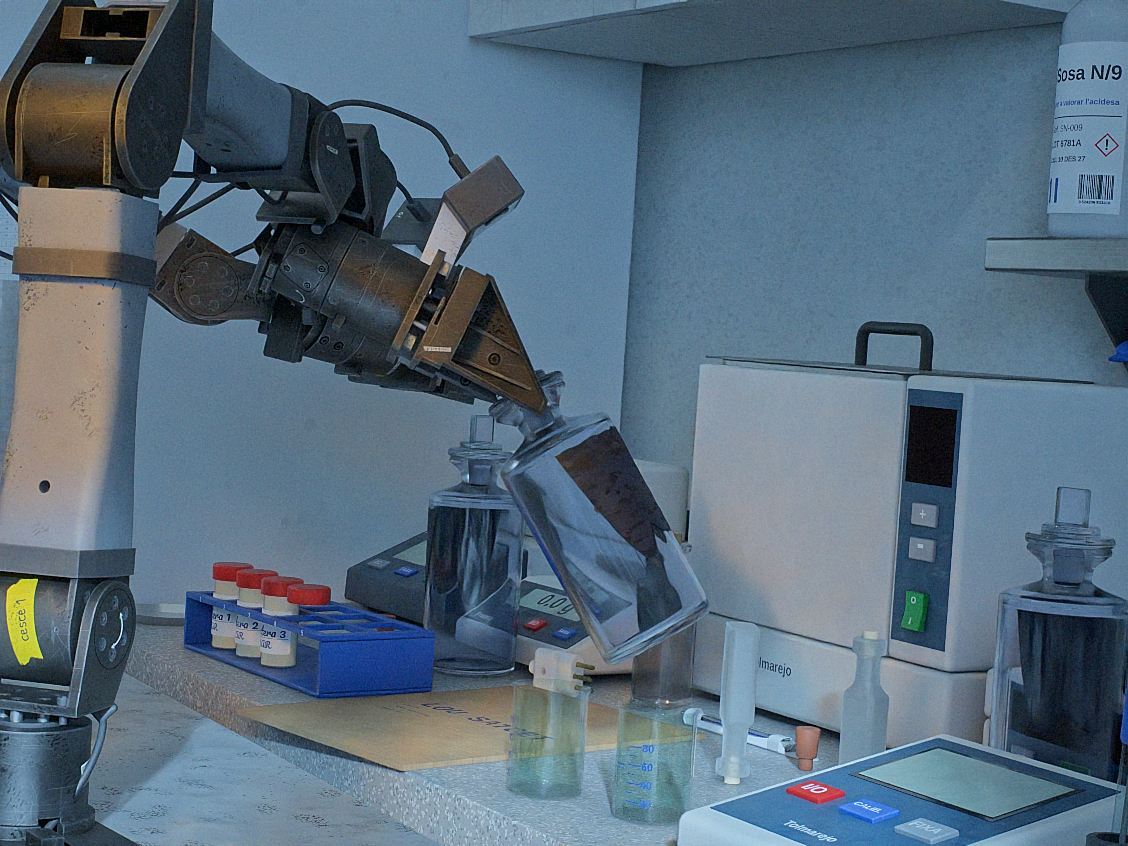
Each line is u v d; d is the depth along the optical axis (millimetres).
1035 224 1926
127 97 1088
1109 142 1698
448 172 2280
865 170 2129
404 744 1494
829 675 1624
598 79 2371
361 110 2220
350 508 2249
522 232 2335
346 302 1402
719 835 1170
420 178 2263
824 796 1196
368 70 2221
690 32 2098
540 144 2338
